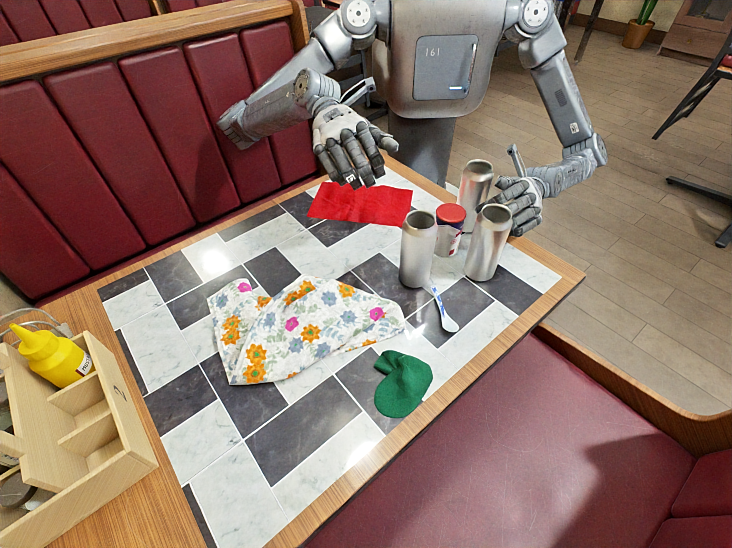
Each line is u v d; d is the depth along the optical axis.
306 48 1.061
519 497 0.761
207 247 0.877
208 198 1.303
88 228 1.112
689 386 1.399
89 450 0.560
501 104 3.016
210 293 0.783
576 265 1.821
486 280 0.780
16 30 1.943
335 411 0.610
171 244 1.289
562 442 0.830
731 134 2.626
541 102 3.026
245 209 1.411
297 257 0.849
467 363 0.665
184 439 0.585
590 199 2.166
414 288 0.781
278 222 0.933
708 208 2.090
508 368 0.952
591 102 3.007
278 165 1.422
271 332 0.679
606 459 0.805
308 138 1.440
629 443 0.826
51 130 0.951
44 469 0.455
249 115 0.959
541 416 0.869
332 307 0.704
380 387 0.634
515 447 0.825
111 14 2.141
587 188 2.237
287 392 0.633
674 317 1.607
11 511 0.492
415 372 0.634
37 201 1.007
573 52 3.771
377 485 0.780
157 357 0.684
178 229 1.289
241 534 0.501
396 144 0.625
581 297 1.689
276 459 0.563
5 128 0.896
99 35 0.969
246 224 0.930
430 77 1.120
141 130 1.076
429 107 1.199
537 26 1.057
